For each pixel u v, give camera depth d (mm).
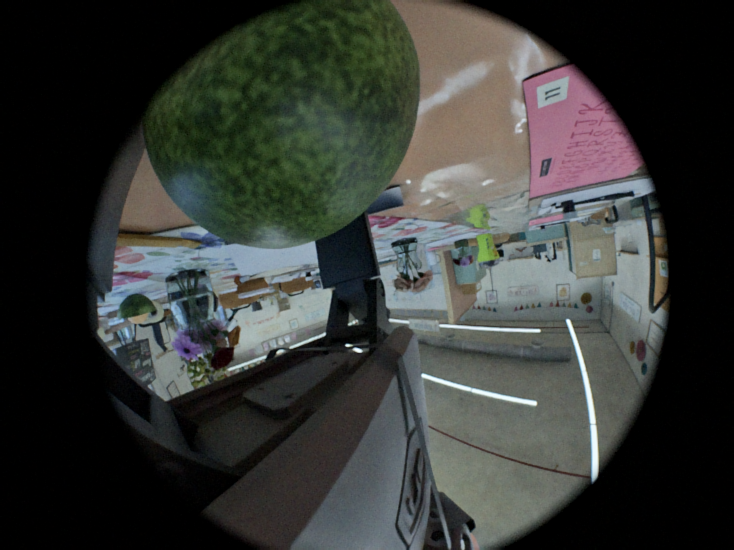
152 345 1777
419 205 184
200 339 181
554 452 900
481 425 1944
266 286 512
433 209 209
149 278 105
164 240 64
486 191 157
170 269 119
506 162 93
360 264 77
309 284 1697
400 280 404
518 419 1719
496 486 916
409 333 61
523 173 109
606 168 62
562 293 3543
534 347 2738
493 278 5355
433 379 3155
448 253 3138
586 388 1224
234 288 571
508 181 129
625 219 1130
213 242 115
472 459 1433
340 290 83
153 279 115
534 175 108
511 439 1459
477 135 65
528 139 61
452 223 323
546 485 588
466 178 122
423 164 96
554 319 3821
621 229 1325
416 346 65
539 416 1551
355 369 52
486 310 5766
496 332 4719
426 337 5183
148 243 54
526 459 1053
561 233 1404
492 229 568
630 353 1024
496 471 1111
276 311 7525
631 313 1154
